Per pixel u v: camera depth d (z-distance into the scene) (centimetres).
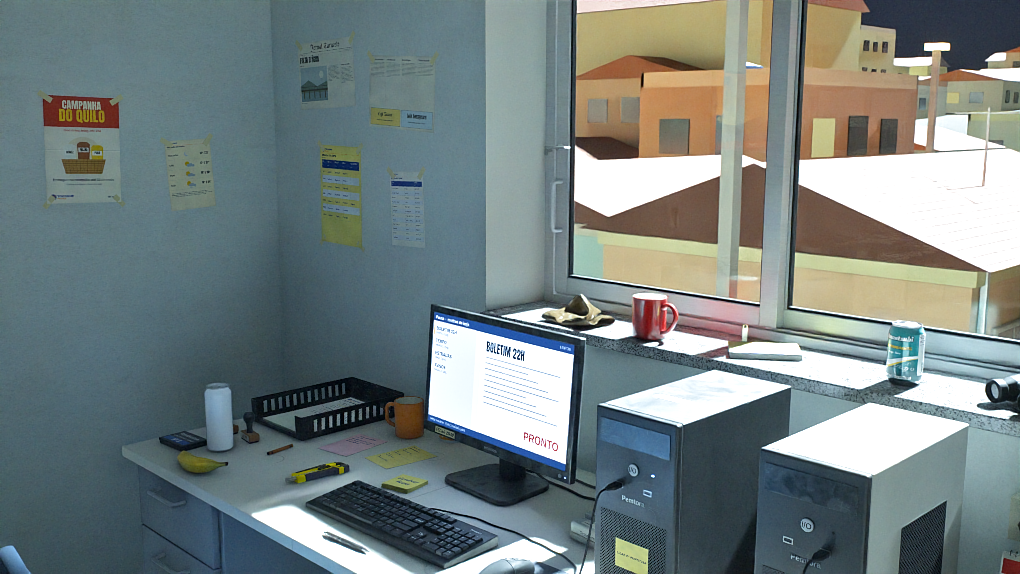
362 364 306.0
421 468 242.3
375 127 287.8
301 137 315.4
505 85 258.3
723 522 173.8
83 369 291.5
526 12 260.4
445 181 268.7
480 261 262.5
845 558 141.8
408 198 280.7
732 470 173.8
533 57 264.1
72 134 281.2
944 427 160.2
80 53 280.1
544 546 198.0
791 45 217.7
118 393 299.8
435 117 268.6
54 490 289.9
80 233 286.2
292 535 203.4
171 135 301.6
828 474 142.2
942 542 160.2
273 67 322.2
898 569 149.3
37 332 281.1
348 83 294.4
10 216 272.4
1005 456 172.6
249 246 324.5
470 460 248.0
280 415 281.8
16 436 280.6
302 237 321.6
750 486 178.8
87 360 292.0
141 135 295.1
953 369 199.4
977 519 177.3
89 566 300.0
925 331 206.7
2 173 269.7
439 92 266.3
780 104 220.2
